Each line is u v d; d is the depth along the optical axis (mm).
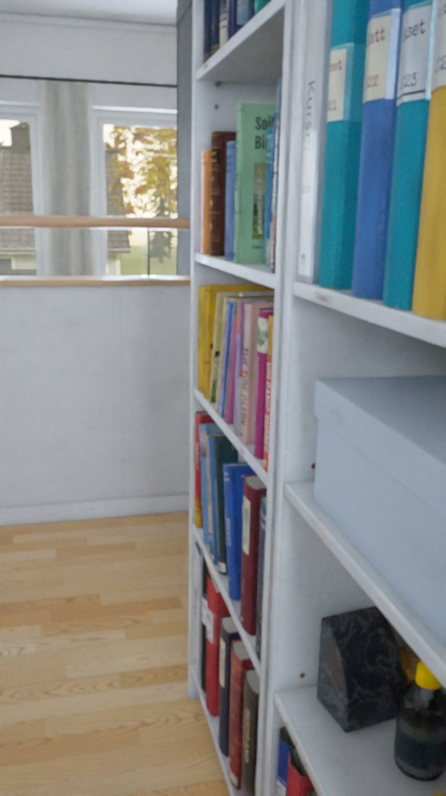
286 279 867
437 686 830
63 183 5314
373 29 628
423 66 552
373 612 972
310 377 894
